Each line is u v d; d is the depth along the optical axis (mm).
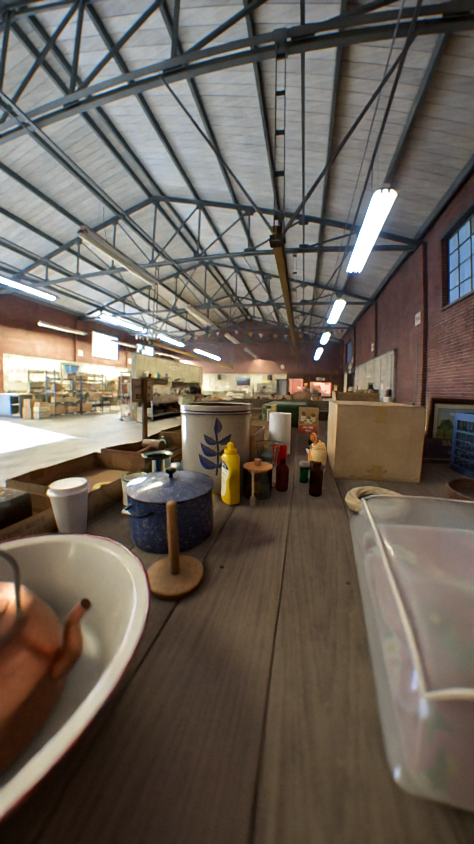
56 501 498
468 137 3218
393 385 7731
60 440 4898
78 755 182
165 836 143
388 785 170
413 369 6218
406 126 3334
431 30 1905
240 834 146
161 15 2748
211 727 213
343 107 3415
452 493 636
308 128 3934
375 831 145
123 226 7945
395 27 1930
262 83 3379
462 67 2480
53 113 2740
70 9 2545
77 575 341
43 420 7735
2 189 5393
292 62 2996
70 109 2684
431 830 143
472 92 2680
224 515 682
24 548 336
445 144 3440
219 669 273
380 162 4161
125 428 6778
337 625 336
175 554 417
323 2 2305
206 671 269
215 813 156
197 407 805
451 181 4015
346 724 216
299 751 195
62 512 504
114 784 167
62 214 6569
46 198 5985
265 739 205
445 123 3153
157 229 8571
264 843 141
